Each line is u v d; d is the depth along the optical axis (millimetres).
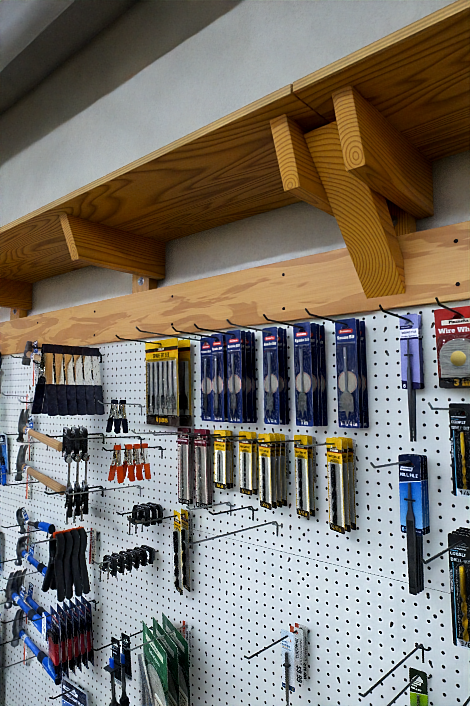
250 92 1444
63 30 1985
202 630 1371
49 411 1555
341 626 1100
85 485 1595
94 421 1771
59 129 2168
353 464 1070
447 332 943
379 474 1064
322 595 1136
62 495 1879
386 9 1176
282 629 1123
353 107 818
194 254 1557
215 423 1386
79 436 1580
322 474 1155
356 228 994
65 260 1867
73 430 1673
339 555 1114
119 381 1689
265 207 1344
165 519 1496
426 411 1007
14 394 2184
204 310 1414
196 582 1397
